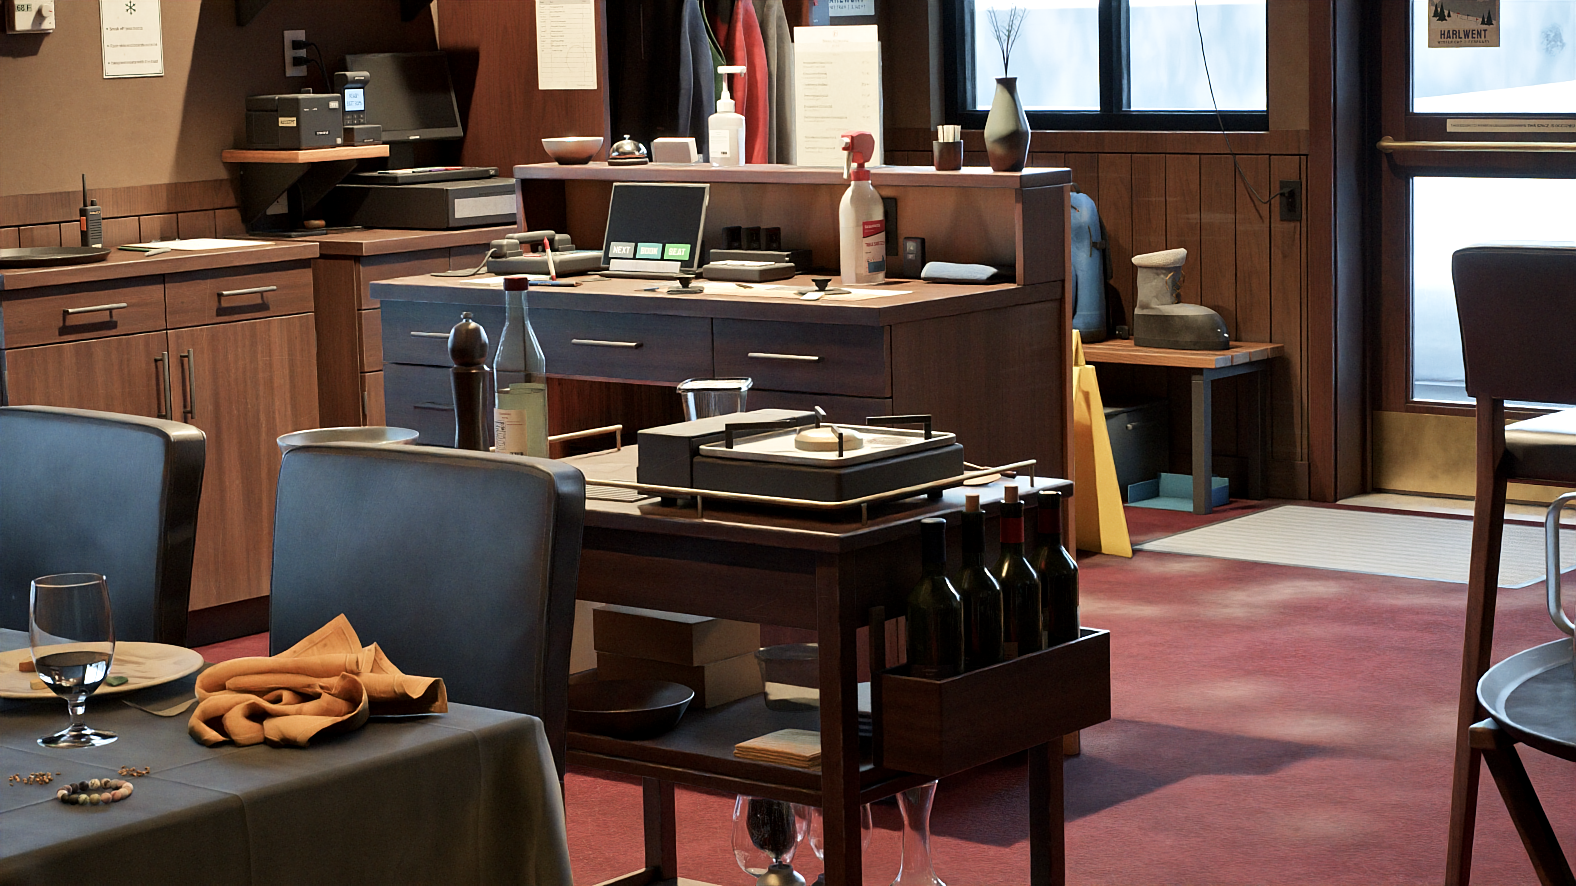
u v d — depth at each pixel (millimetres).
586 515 4160
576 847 5560
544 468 3661
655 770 4163
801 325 5720
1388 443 9152
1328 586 7806
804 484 4002
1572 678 2987
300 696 3123
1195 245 9275
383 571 3783
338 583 3829
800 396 5742
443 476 3740
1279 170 9069
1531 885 5167
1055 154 9545
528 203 6707
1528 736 2710
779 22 8604
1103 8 9457
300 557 3872
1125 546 8268
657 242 6289
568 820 5746
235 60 7832
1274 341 9148
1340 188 8973
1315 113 8955
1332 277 8987
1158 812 5693
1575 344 4845
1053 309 6006
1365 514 8825
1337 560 8121
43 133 7395
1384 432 9156
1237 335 9223
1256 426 9127
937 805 5784
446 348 6297
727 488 4083
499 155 8277
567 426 6258
